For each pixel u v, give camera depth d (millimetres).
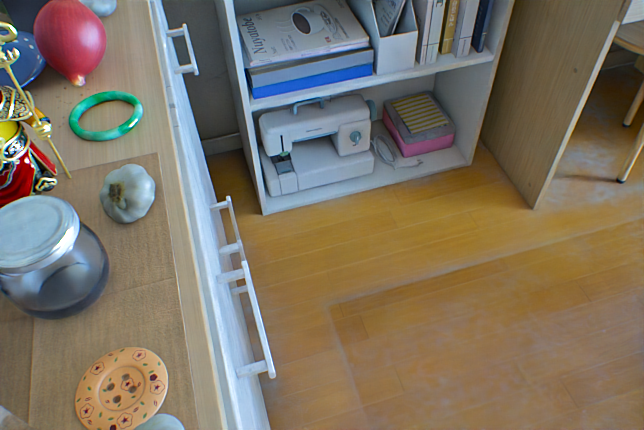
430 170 1646
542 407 1187
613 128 1773
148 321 385
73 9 546
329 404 1203
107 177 435
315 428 1169
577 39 1205
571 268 1421
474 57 1366
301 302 1374
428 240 1493
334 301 1374
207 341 380
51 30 537
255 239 1510
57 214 353
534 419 1170
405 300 1371
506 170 1642
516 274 1413
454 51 1364
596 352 1267
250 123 1295
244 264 548
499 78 1555
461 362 1259
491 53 1376
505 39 1477
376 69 1317
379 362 1264
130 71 593
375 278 1416
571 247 1465
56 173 484
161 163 497
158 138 520
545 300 1361
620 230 1499
